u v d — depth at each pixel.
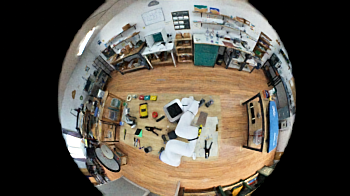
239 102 1.626
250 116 1.223
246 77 1.827
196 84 2.032
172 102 0.812
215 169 1.139
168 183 1.145
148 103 1.094
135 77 2.578
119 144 1.734
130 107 1.129
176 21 1.324
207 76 2.069
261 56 1.310
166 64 2.509
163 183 1.152
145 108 1.036
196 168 1.256
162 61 2.297
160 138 0.886
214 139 0.770
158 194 0.937
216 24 1.081
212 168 1.171
